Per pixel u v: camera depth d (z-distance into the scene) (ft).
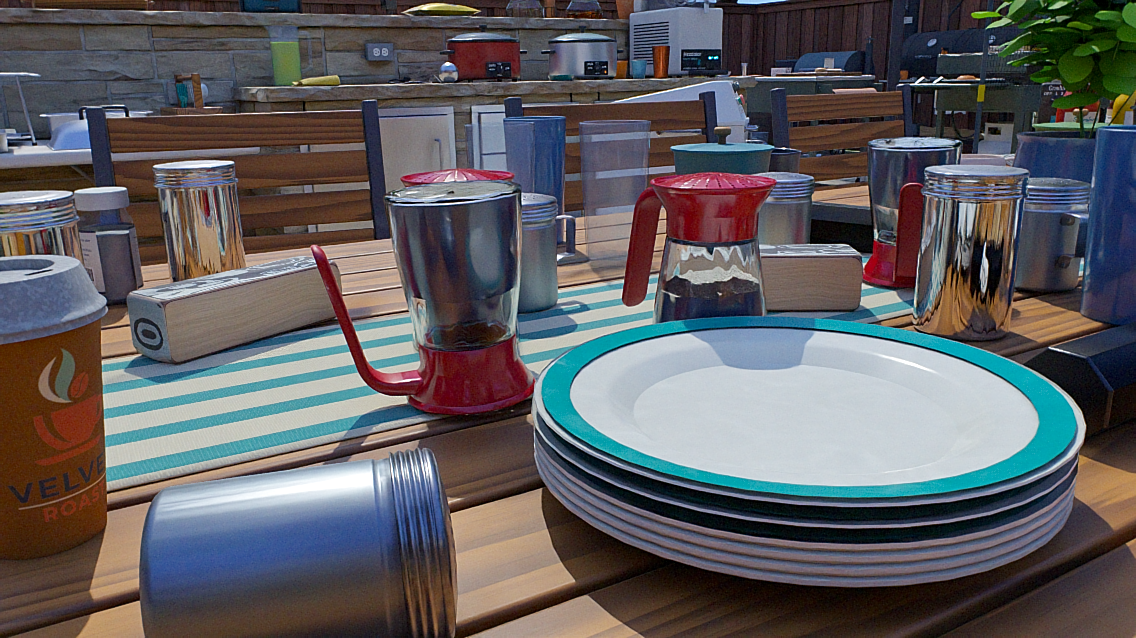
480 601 1.116
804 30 36.586
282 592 0.892
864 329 1.678
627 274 2.123
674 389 1.521
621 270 2.996
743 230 1.825
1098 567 1.165
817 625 1.054
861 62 31.580
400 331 2.303
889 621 1.059
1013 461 1.100
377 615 0.920
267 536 0.905
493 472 1.480
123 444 1.611
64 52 10.994
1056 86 8.952
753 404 1.444
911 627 1.050
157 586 0.869
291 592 0.894
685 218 1.829
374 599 0.914
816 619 1.066
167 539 0.891
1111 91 2.959
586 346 1.599
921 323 2.205
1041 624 1.048
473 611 1.095
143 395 1.868
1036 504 1.117
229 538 0.899
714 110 6.242
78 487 1.247
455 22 13.385
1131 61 2.988
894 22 11.843
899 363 1.546
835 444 1.281
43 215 1.856
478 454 1.552
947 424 1.341
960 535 1.046
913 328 2.258
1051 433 1.180
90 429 1.251
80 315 1.188
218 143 5.192
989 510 1.040
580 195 5.779
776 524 1.072
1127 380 1.512
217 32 11.805
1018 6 3.076
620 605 1.102
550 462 1.273
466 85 11.589
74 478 1.238
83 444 1.242
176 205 2.600
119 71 11.318
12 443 1.170
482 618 1.087
